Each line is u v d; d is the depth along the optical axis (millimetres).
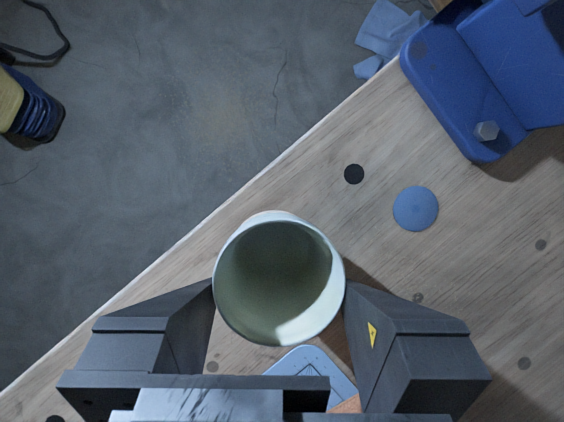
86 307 1141
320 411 92
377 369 118
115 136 1073
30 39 1022
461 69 246
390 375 106
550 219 281
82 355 96
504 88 240
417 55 243
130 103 1063
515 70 222
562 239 284
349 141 262
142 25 1035
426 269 280
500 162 272
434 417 83
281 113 1093
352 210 270
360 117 261
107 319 104
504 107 251
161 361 99
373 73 1047
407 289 282
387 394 109
